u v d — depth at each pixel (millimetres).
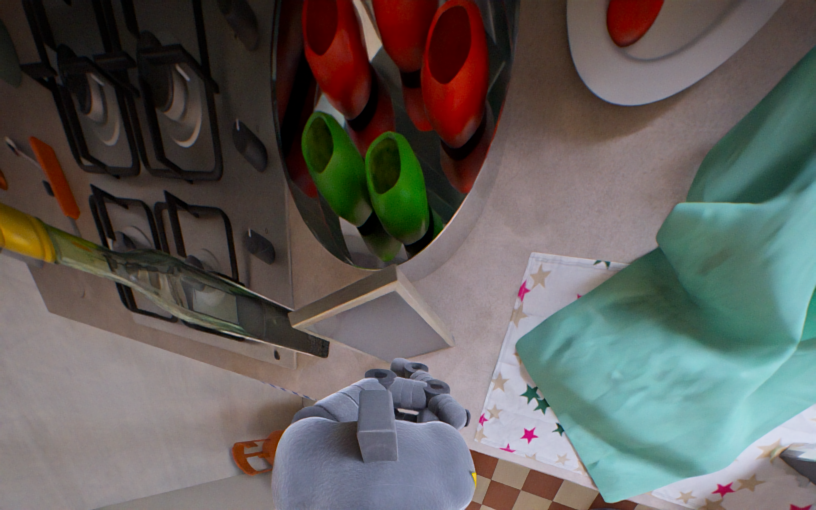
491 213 272
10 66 410
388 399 87
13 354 658
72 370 752
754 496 282
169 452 1043
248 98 308
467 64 201
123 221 456
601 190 237
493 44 225
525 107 234
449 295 316
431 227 294
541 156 242
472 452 1306
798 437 251
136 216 441
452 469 105
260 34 280
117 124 384
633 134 218
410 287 190
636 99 199
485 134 249
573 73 217
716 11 181
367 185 248
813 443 245
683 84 189
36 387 706
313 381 446
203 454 1166
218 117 329
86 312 618
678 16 187
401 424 103
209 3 286
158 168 389
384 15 211
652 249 239
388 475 84
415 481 88
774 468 267
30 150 479
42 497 781
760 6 168
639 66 195
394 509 81
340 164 246
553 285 275
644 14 187
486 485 1351
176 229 378
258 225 366
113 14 319
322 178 252
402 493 83
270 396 1379
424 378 183
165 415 990
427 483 92
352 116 273
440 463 102
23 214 157
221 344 485
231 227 373
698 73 185
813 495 263
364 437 74
